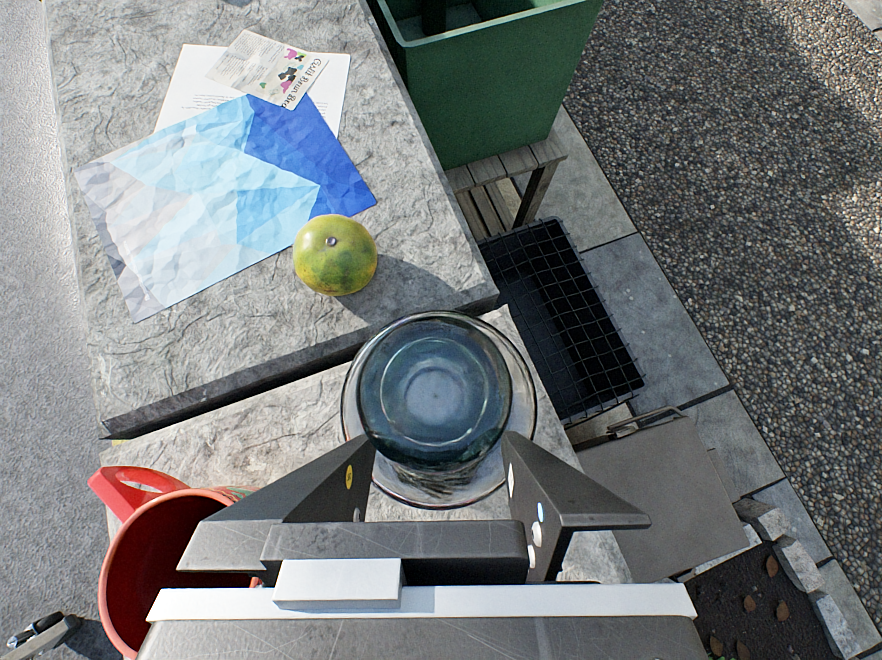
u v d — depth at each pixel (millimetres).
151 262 400
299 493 99
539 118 898
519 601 69
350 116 459
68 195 427
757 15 1865
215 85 467
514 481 142
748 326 1402
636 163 1602
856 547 1197
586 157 1601
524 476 121
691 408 1310
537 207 1202
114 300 387
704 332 1393
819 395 1333
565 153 972
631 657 62
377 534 75
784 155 1626
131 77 468
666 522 842
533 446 144
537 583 88
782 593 1080
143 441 352
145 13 500
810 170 1606
